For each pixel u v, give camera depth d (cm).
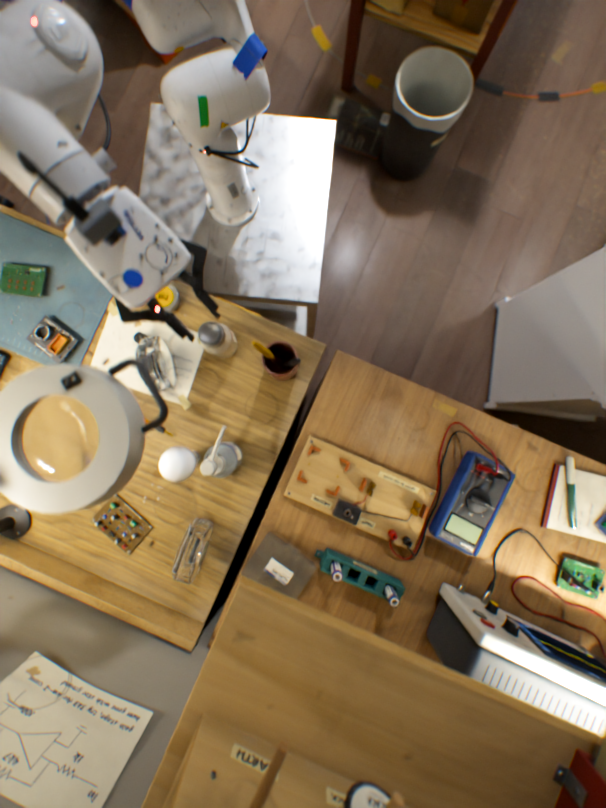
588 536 65.0
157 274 39.5
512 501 65.9
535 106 154.5
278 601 35.6
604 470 66.3
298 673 35.2
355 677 35.2
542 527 65.6
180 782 28.5
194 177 82.3
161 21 47.5
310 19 156.3
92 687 47.0
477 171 152.7
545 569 65.2
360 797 28.7
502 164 152.9
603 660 62.6
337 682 35.2
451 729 35.0
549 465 66.3
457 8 120.8
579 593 63.9
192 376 66.8
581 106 154.6
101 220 29.9
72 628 54.9
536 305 120.9
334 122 83.2
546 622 64.7
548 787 34.7
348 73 146.0
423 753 34.8
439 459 65.8
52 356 65.4
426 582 65.0
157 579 64.8
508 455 66.4
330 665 35.3
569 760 34.9
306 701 35.1
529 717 35.1
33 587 59.4
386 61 155.3
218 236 81.5
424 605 64.8
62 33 30.1
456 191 152.2
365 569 62.4
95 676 49.0
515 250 150.8
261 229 81.6
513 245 150.9
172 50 51.6
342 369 67.1
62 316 67.1
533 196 152.2
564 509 65.3
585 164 153.1
